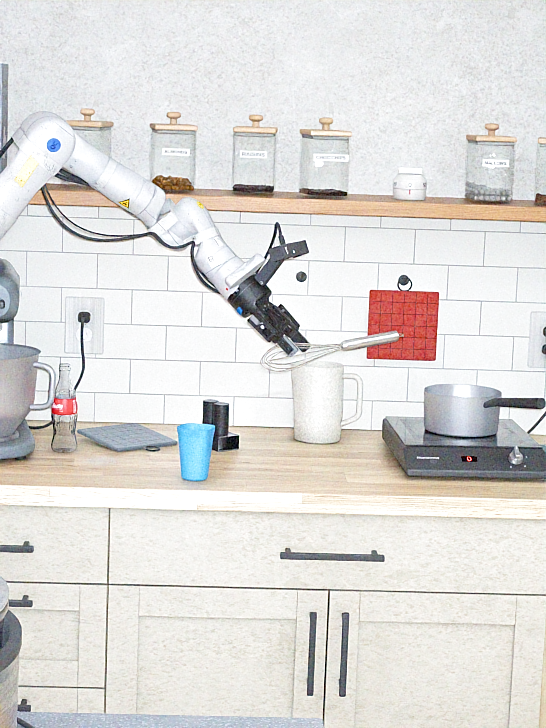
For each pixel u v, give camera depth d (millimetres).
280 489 3259
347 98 3742
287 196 3607
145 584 3274
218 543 3267
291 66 3727
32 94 3715
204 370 3813
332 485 3307
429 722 3347
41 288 3771
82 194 3532
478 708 3347
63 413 3484
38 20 3691
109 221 3754
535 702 3341
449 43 3733
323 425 3668
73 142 3206
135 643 3291
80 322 3754
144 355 3803
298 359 3817
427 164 3771
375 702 3337
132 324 3791
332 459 3535
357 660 3322
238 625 3302
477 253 3796
